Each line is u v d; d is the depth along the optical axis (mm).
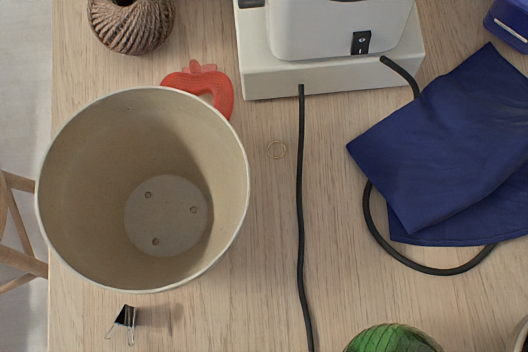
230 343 592
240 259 615
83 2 711
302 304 595
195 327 597
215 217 611
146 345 594
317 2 488
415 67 615
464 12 688
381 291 601
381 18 519
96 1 628
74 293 611
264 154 647
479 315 591
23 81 1519
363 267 608
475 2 691
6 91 1513
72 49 693
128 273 572
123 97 553
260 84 621
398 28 541
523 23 628
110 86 677
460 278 602
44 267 1181
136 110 576
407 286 601
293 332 592
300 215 619
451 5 691
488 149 610
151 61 685
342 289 603
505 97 652
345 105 660
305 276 608
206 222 622
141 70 682
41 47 1546
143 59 686
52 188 546
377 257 611
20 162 1456
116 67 684
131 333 598
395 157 629
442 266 606
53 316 605
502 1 626
